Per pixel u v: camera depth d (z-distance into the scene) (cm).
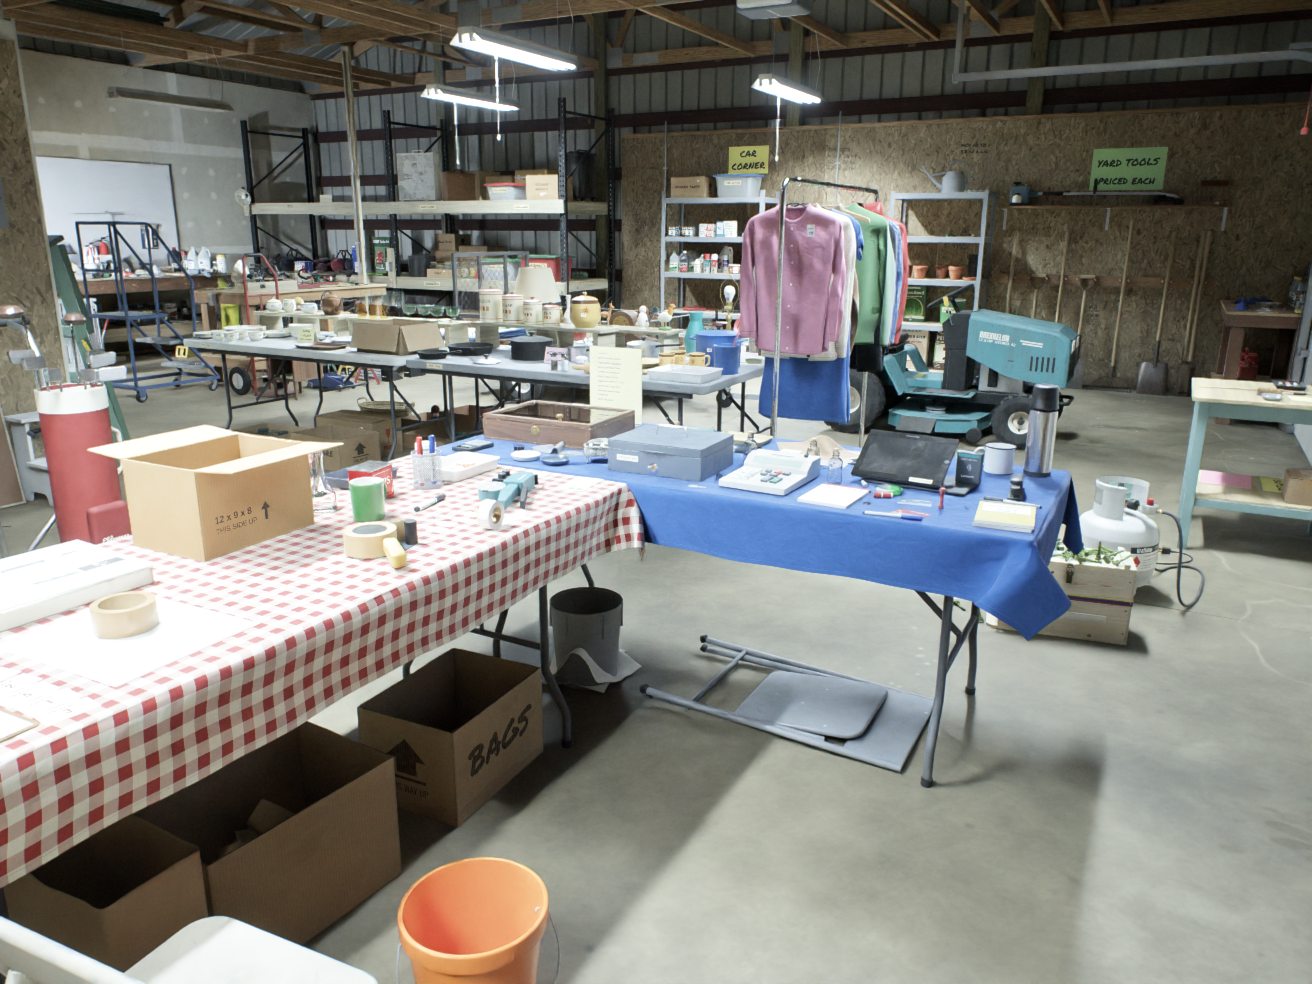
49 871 171.5
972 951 195.5
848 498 249.5
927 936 199.6
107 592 182.0
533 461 291.3
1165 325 870.1
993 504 241.5
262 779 221.2
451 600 203.4
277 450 214.6
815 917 204.9
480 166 1205.9
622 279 1128.7
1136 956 194.4
